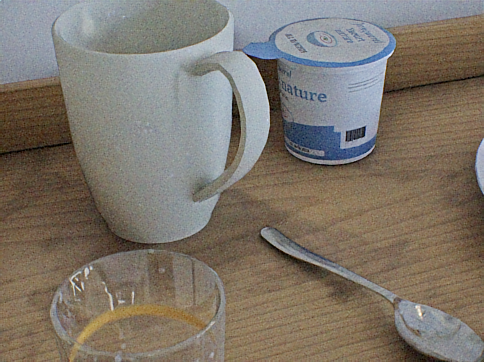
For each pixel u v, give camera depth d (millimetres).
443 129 583
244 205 516
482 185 489
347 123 534
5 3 567
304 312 438
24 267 473
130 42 501
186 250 482
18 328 434
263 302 445
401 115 599
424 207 510
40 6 574
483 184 490
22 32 578
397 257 473
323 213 508
